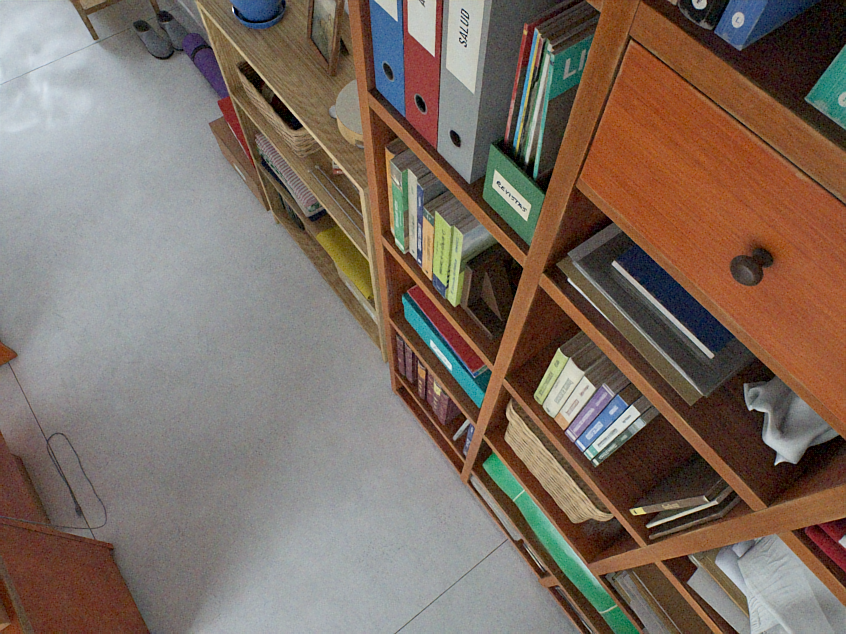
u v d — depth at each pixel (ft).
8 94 9.482
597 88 1.763
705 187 1.644
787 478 2.276
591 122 1.863
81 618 5.029
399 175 3.498
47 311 7.836
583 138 1.935
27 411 7.249
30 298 7.915
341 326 7.800
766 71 1.379
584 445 3.548
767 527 2.298
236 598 6.392
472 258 3.611
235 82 6.293
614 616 5.058
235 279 8.083
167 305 7.898
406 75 2.782
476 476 6.156
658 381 2.440
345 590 6.440
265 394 7.384
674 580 3.353
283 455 7.061
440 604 6.394
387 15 2.624
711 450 2.326
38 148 9.016
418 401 6.486
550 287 2.666
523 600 6.422
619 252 2.511
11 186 8.703
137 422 7.209
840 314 1.513
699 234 1.759
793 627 2.518
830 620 2.456
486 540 6.681
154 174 8.833
